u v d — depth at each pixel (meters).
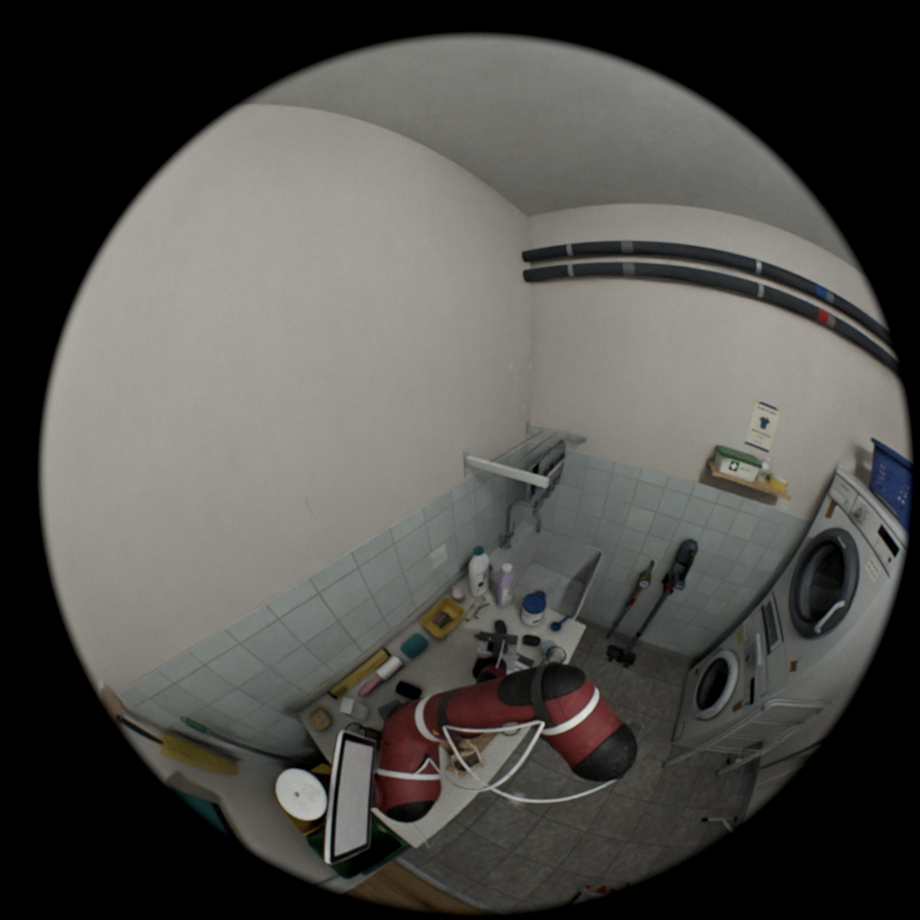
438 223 0.539
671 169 0.234
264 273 0.277
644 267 0.638
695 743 0.503
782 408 0.501
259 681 0.401
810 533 0.409
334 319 0.446
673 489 0.997
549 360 1.180
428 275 0.598
